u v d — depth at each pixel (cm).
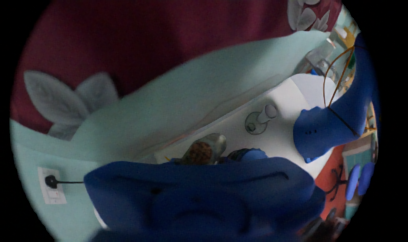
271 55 31.2
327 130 14.1
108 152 35.5
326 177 72.6
